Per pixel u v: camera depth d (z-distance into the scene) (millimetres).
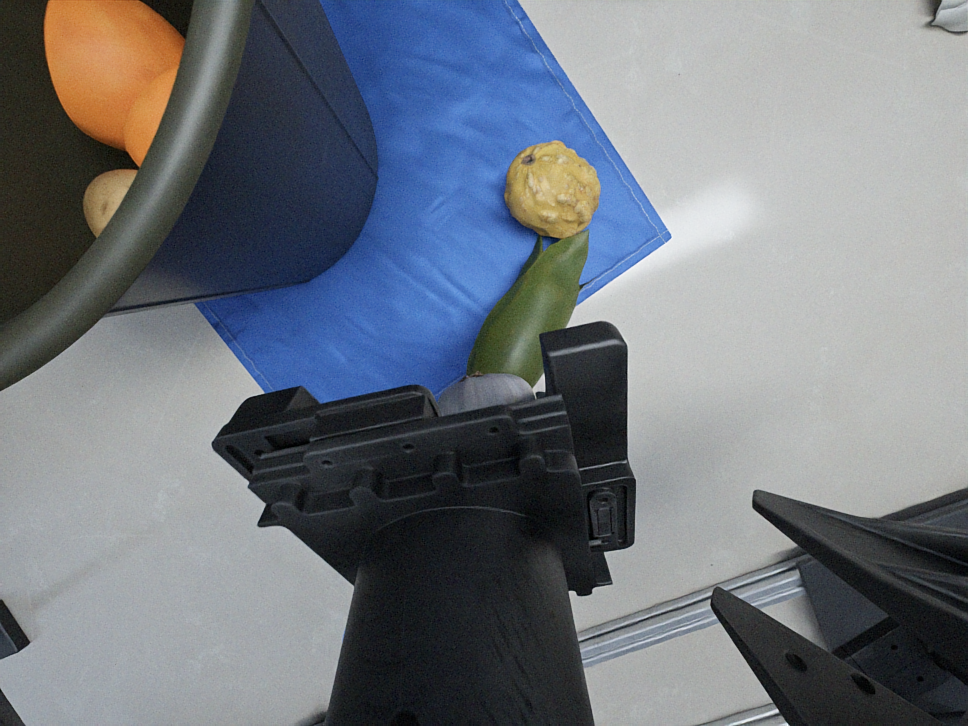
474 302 331
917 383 323
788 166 304
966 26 277
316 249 263
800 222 309
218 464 366
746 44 293
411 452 85
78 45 220
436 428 81
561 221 273
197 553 381
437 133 313
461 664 66
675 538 353
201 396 357
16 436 372
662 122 304
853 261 311
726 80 297
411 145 315
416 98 310
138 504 376
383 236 327
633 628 351
